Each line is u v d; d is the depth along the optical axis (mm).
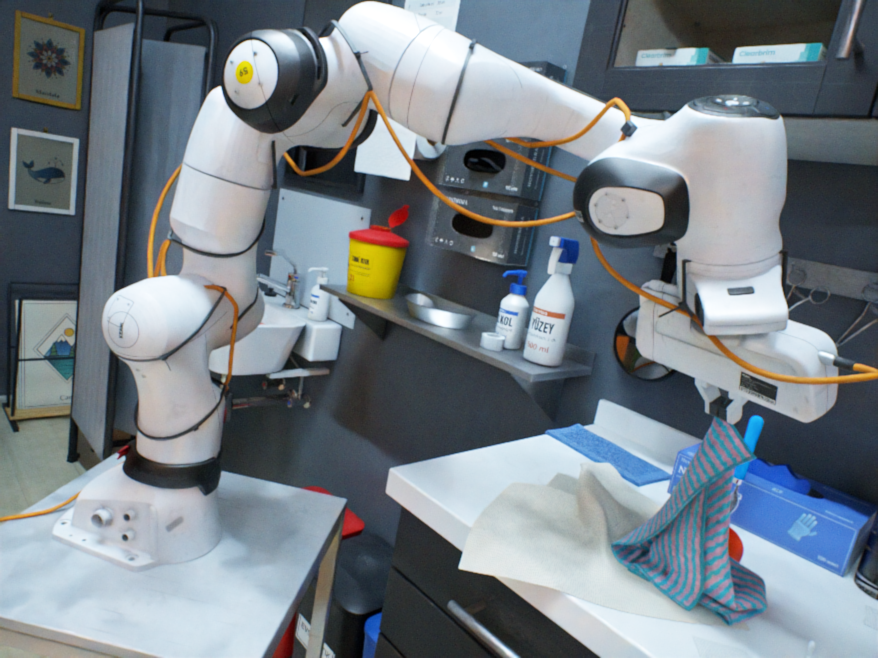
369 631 1281
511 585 688
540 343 1139
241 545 907
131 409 2304
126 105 1855
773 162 498
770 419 971
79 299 2294
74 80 2671
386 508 1690
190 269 835
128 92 1894
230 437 2406
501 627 727
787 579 744
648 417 1123
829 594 727
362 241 1476
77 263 2883
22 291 2768
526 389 1175
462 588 774
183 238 771
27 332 2728
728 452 637
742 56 773
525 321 1235
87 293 2192
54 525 875
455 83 611
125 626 717
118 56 1898
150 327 710
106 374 2041
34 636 703
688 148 516
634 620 612
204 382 802
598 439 1093
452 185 1380
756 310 511
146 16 2796
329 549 1087
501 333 1230
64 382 2832
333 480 1880
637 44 906
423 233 1566
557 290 1126
